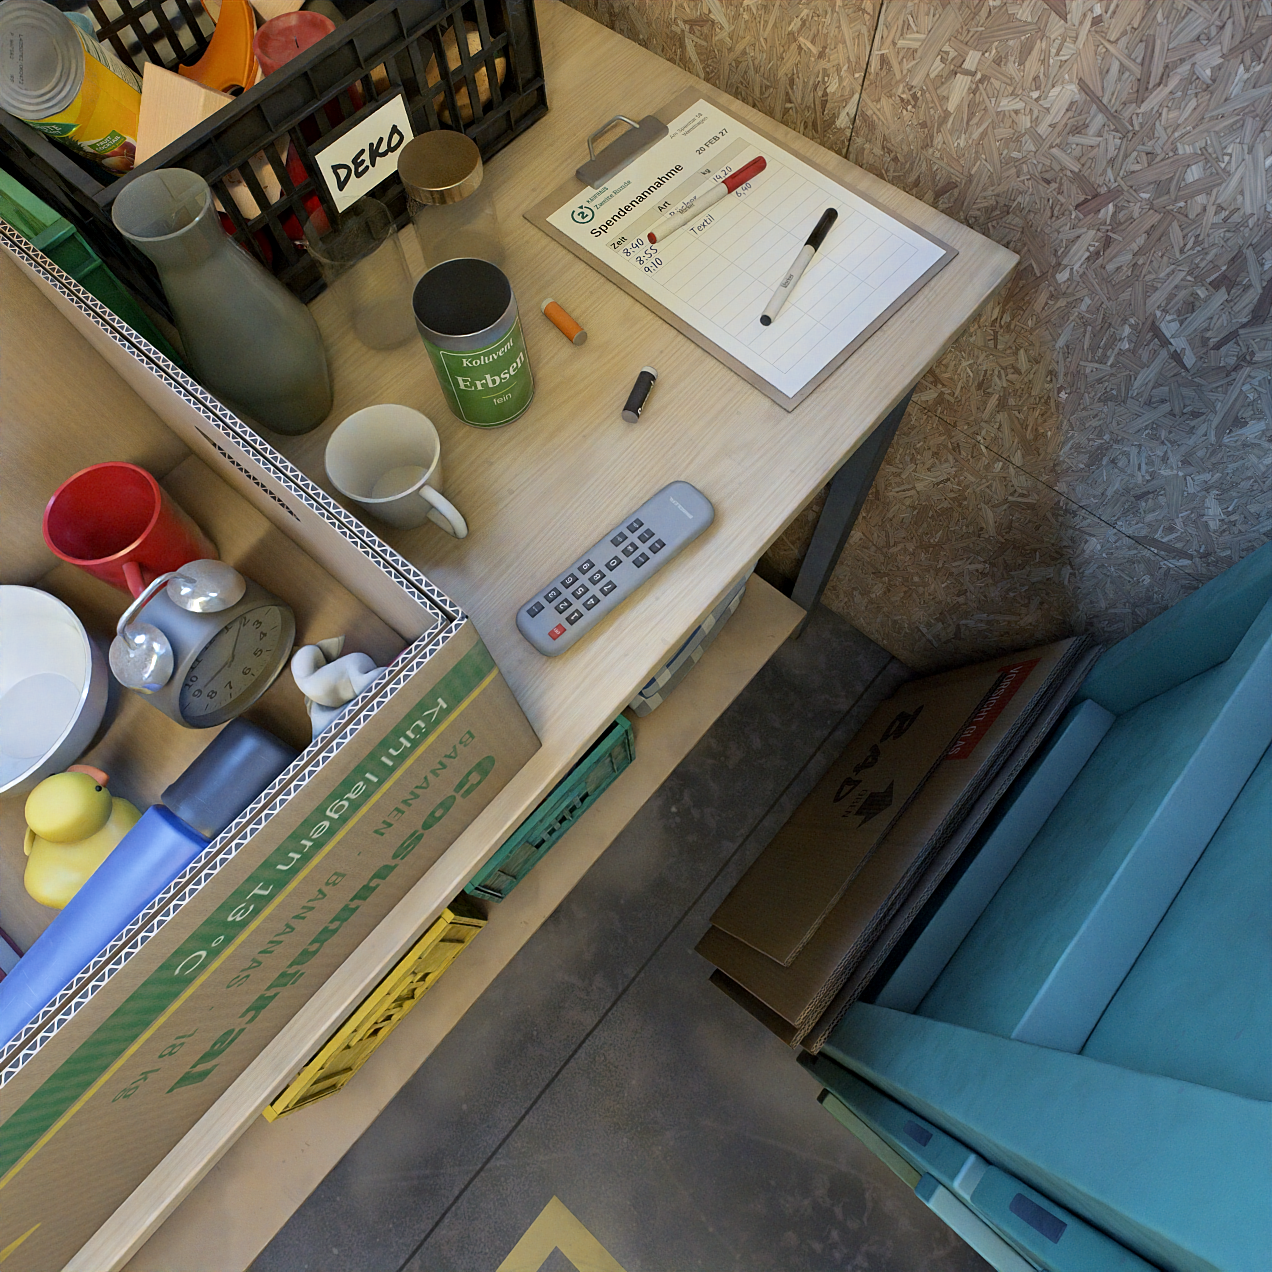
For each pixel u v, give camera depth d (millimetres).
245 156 592
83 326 479
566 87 812
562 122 795
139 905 464
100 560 526
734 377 681
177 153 556
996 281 709
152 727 578
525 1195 1230
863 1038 777
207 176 585
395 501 578
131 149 623
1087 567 996
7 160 701
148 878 468
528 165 776
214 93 578
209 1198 1103
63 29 549
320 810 356
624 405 675
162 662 464
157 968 330
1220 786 599
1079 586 1031
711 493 643
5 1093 299
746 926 1200
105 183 765
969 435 967
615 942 1353
